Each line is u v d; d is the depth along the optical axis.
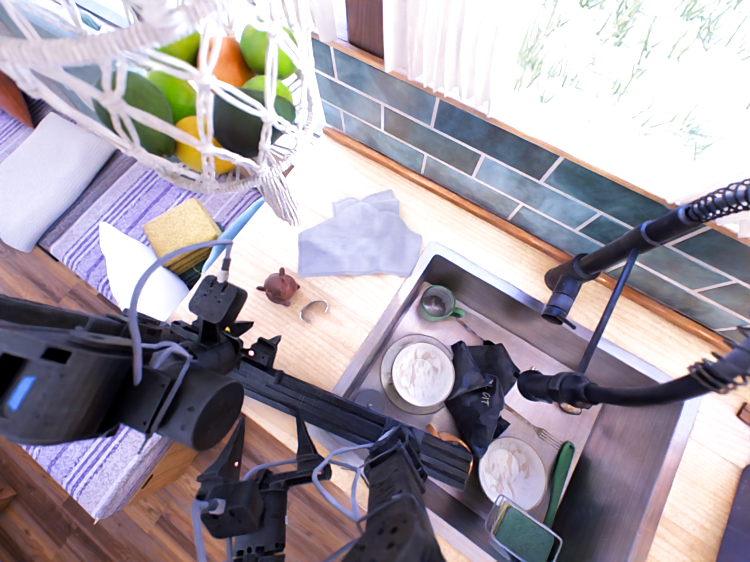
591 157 0.438
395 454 0.389
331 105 0.673
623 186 0.441
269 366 0.377
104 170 1.290
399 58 0.462
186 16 0.172
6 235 1.139
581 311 0.616
